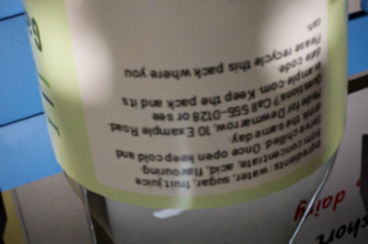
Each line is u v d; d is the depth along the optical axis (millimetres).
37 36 145
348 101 921
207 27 127
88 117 143
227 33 128
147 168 143
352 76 843
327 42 142
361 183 112
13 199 786
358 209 1024
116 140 143
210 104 135
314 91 144
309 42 137
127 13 127
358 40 412
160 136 139
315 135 149
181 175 143
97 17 129
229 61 131
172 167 142
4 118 340
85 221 843
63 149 156
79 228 844
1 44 323
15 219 798
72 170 157
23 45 328
